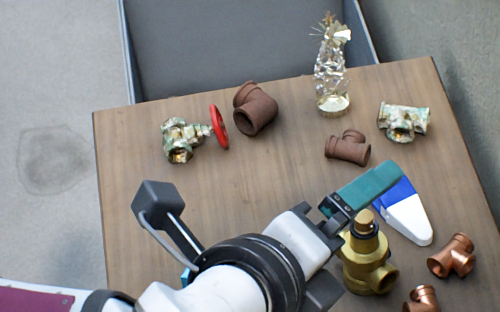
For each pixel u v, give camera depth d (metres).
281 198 1.437
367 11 2.180
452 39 1.541
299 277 0.721
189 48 2.188
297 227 0.732
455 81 1.567
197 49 2.193
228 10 2.137
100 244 2.477
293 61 2.250
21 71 2.870
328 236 0.747
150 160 1.498
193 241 0.730
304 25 2.189
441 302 1.311
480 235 1.371
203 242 1.400
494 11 1.310
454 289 1.322
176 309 0.629
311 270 0.726
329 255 0.734
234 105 1.524
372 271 1.292
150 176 1.479
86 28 2.959
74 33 2.950
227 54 2.213
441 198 1.414
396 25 1.918
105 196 1.463
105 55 2.882
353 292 1.328
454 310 1.302
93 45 2.912
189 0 2.107
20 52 2.919
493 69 1.360
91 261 2.447
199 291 0.666
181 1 2.106
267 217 1.418
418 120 1.467
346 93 1.533
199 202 1.443
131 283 1.367
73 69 2.858
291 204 1.429
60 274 2.430
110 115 1.560
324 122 1.517
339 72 1.578
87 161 2.644
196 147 1.507
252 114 1.485
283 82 1.574
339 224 0.742
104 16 2.985
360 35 2.014
